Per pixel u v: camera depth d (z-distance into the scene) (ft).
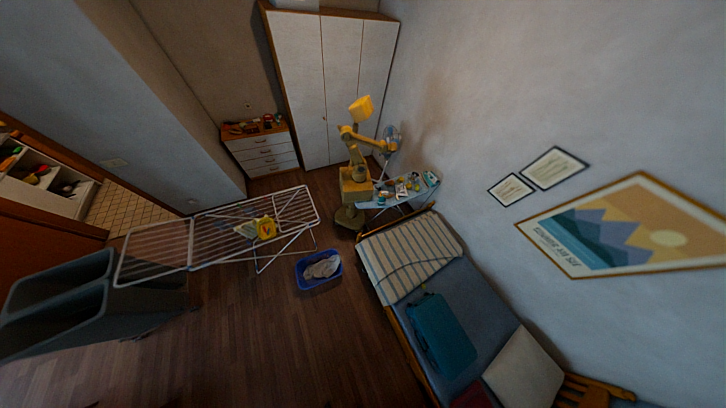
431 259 6.000
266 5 4.667
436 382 4.290
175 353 4.947
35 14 2.682
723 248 2.351
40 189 5.845
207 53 5.580
